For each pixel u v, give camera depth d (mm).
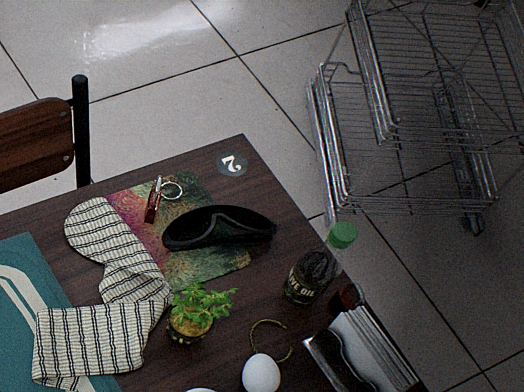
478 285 1987
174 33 2361
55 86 2261
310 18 2402
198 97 2251
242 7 2416
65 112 1252
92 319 1127
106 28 2365
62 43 2336
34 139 1272
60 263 1177
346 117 2228
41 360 1088
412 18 2416
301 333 1129
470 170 2073
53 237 1197
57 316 1125
